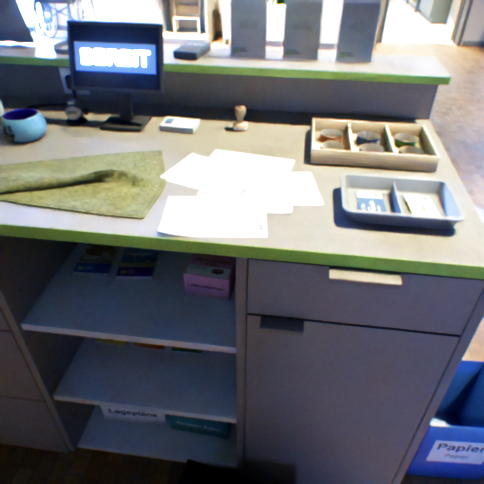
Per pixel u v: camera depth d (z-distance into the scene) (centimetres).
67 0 547.1
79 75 117.0
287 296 87.3
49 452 146.3
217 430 144.0
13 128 111.4
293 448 122.8
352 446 118.0
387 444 115.1
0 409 131.9
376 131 119.4
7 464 143.1
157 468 142.4
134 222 86.5
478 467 135.3
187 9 599.9
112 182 98.0
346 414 109.3
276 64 121.2
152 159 107.5
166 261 125.4
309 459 125.3
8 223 85.9
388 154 102.9
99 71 116.0
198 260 114.9
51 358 122.5
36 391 122.7
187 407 122.0
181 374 130.6
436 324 86.5
